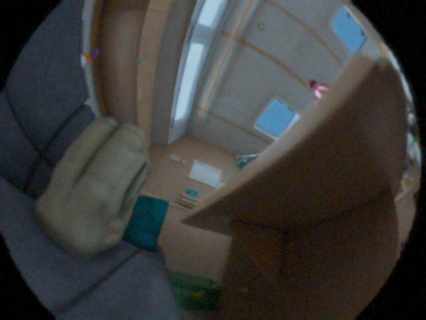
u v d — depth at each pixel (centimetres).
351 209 21.4
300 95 102.0
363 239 12.4
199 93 134.4
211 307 58.4
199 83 121.5
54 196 13.2
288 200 23.1
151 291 14.7
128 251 37.1
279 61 83.7
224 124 162.2
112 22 30.6
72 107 26.5
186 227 126.0
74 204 15.4
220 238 131.1
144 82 76.3
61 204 13.8
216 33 75.1
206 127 173.1
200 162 175.0
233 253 73.8
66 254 8.7
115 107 88.0
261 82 107.0
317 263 24.0
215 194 33.4
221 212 38.3
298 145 12.1
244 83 113.2
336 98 7.2
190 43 68.1
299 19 41.1
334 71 63.0
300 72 83.4
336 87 7.1
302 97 102.7
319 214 27.1
